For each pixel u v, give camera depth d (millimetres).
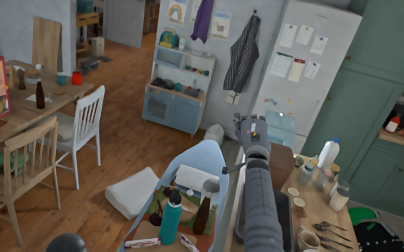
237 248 1244
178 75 3605
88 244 2103
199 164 1757
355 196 3156
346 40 2371
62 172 2673
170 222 1146
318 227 1452
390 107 2603
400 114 2685
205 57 3299
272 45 2914
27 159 1998
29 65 2776
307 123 2765
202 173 1654
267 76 2667
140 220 1304
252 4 3058
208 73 3385
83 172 2729
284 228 1381
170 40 3315
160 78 3557
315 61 2503
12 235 2044
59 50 3919
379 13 2321
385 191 2970
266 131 1081
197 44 3397
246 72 3278
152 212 1352
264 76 2679
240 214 1419
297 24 2413
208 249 1245
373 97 2611
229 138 3820
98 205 2429
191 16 3274
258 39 3197
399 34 2348
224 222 1903
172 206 1120
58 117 2581
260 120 1108
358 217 2932
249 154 1000
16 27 3934
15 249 1962
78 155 2923
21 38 3990
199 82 3574
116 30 6379
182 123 3538
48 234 2107
